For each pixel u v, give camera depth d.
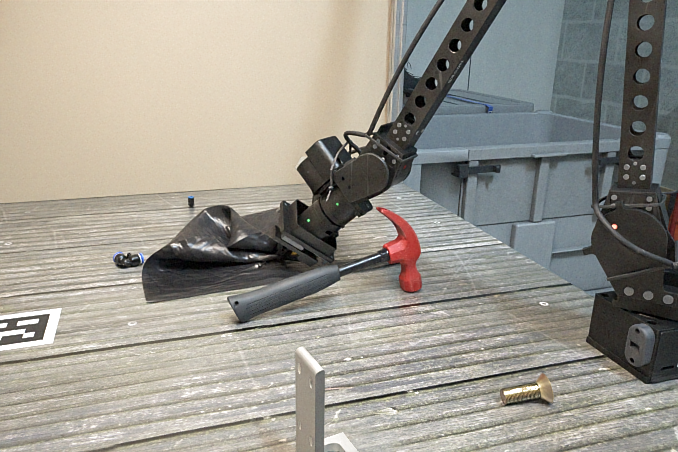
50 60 1.179
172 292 0.825
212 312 0.775
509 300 0.825
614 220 0.628
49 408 0.577
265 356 0.673
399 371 0.647
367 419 0.567
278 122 1.365
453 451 0.526
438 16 3.733
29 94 1.186
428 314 0.779
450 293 0.843
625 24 3.505
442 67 0.739
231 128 1.335
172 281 0.863
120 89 1.236
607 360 0.678
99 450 0.521
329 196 0.840
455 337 0.722
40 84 1.187
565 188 2.192
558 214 2.220
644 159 0.621
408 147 0.774
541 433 0.552
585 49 3.835
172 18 1.225
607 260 0.643
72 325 0.736
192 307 0.788
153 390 0.607
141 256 0.920
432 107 0.736
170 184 1.331
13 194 1.235
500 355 0.683
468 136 2.816
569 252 2.309
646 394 0.615
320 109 1.387
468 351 0.691
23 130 1.203
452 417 0.572
